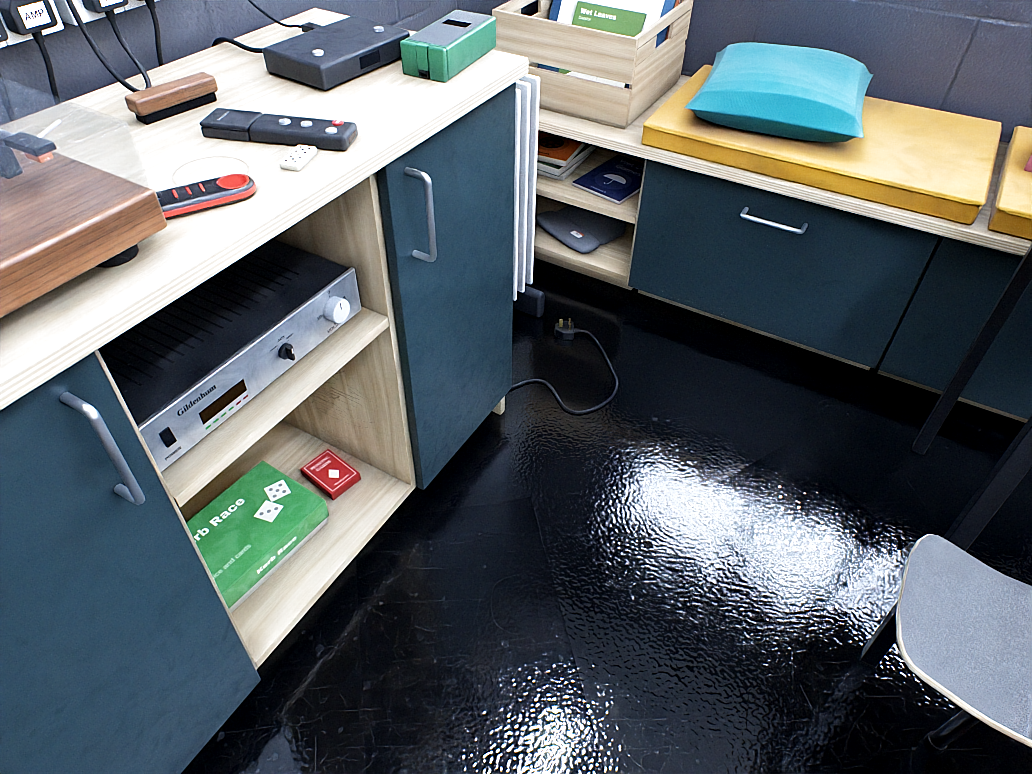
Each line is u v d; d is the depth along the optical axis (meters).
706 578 1.327
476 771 1.085
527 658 1.212
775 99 1.470
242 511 1.226
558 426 1.599
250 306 0.952
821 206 1.502
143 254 0.690
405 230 1.000
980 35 1.558
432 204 0.964
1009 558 1.371
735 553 1.367
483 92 1.009
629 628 1.253
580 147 1.939
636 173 1.915
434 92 0.984
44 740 0.764
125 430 0.708
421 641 1.230
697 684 1.185
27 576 0.672
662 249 1.760
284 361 0.958
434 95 0.977
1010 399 1.542
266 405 0.937
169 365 0.866
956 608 0.791
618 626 1.256
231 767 1.085
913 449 1.556
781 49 1.585
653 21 1.746
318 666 1.197
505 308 1.388
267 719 1.135
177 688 0.926
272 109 0.934
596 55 1.595
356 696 1.162
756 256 1.643
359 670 1.193
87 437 0.673
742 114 1.495
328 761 1.092
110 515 0.730
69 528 0.693
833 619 1.273
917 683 1.194
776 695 1.175
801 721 1.146
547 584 1.313
